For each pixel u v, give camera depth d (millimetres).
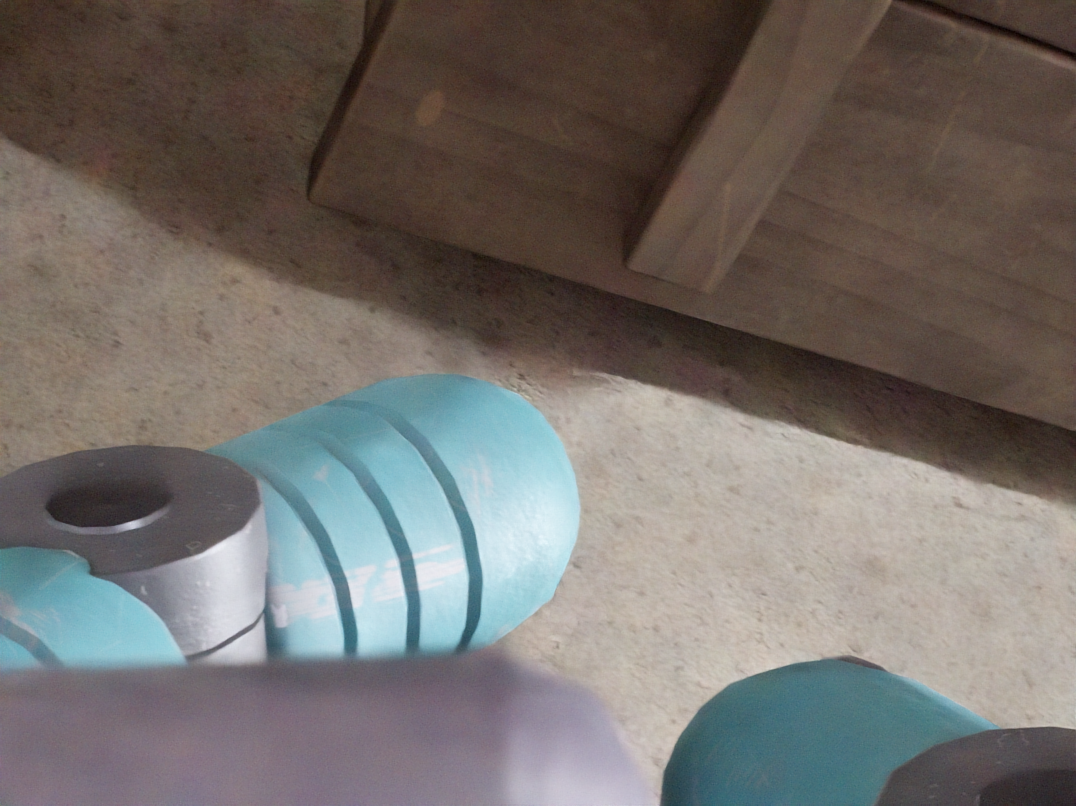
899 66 798
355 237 895
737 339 932
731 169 807
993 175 828
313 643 234
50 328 821
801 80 782
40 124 874
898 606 881
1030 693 878
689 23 788
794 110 790
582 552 845
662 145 822
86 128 880
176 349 835
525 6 785
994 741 257
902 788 250
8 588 215
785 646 851
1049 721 874
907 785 251
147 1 930
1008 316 870
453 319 888
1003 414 960
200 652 226
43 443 793
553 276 918
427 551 241
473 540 244
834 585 876
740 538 874
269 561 232
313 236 888
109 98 893
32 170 860
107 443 802
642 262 834
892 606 880
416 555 240
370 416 246
